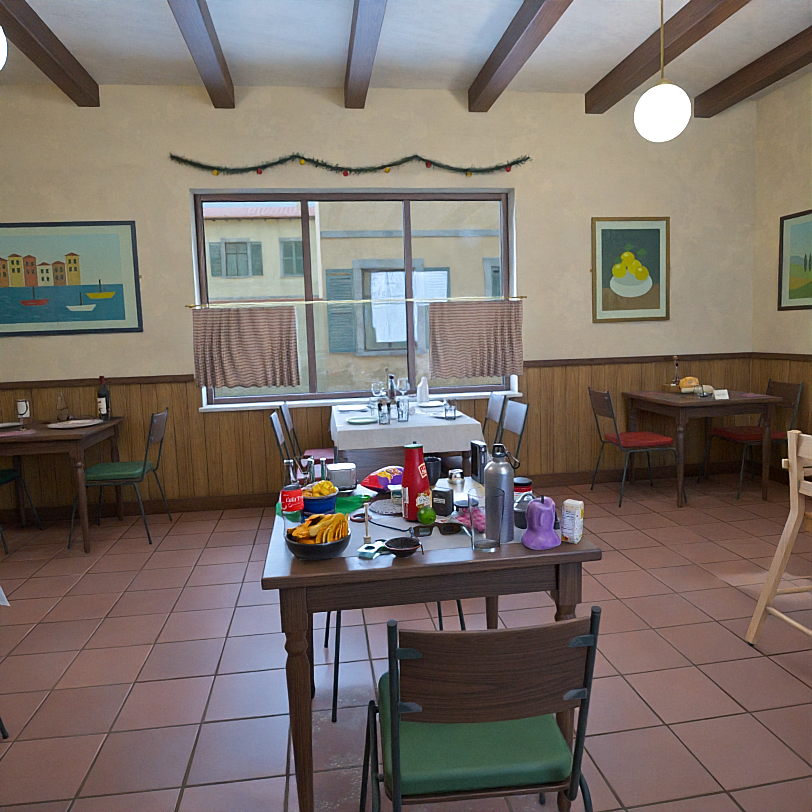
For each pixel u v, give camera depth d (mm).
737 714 1974
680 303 4934
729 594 2860
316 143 4400
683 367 4999
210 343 4412
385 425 3516
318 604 1420
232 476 4577
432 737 1230
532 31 3300
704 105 4635
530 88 4508
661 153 4774
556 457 4927
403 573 1389
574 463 4954
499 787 1149
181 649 2523
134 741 1940
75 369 4336
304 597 1399
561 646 982
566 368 4857
